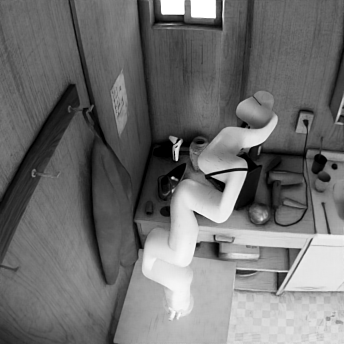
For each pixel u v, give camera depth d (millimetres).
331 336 1739
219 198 937
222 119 1641
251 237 1500
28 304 627
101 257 1048
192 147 1603
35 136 635
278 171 1563
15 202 557
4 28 471
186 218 966
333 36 1201
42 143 641
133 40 1260
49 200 718
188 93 1559
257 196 1558
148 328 1229
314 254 1555
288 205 1513
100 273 1106
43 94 647
